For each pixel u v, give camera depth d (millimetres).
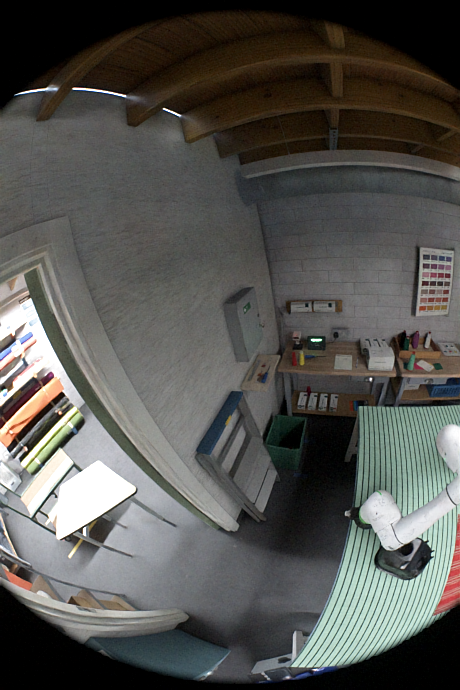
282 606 623
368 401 1911
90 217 401
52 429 2227
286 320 2045
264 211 1563
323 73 235
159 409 696
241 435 1364
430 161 395
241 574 940
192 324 869
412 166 467
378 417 1196
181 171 695
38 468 1764
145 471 768
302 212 1457
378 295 1562
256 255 1543
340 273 1610
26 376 1900
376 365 1433
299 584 779
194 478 846
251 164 764
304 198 1385
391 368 1389
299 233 1566
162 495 1675
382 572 378
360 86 245
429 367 1276
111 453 2199
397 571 319
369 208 1219
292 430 1900
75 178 315
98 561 905
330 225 1431
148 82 242
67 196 316
